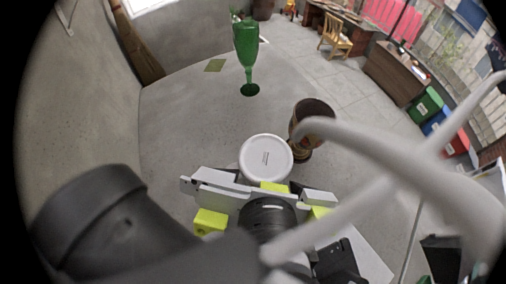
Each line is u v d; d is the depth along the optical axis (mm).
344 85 1661
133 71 419
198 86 449
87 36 148
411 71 1178
